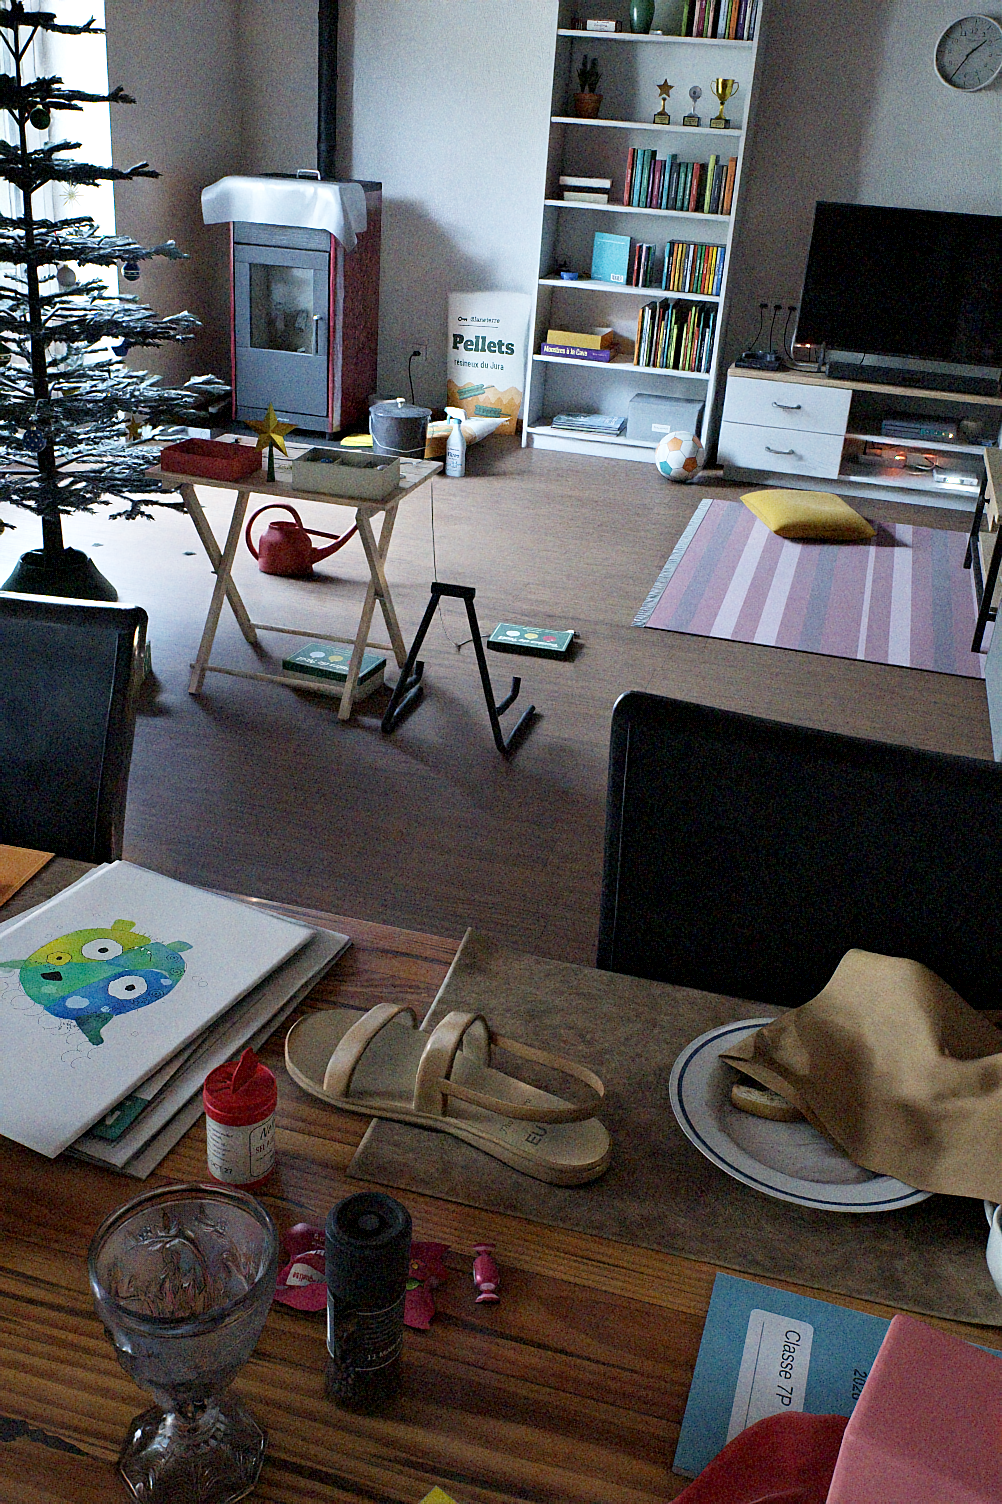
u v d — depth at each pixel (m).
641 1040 1.096
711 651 4.021
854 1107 1.014
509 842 2.929
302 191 5.548
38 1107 0.958
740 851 1.163
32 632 1.296
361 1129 0.984
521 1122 0.968
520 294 6.097
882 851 1.133
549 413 6.340
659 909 1.189
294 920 1.198
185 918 1.181
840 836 1.141
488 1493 0.737
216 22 5.854
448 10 5.802
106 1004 1.066
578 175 5.812
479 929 2.620
